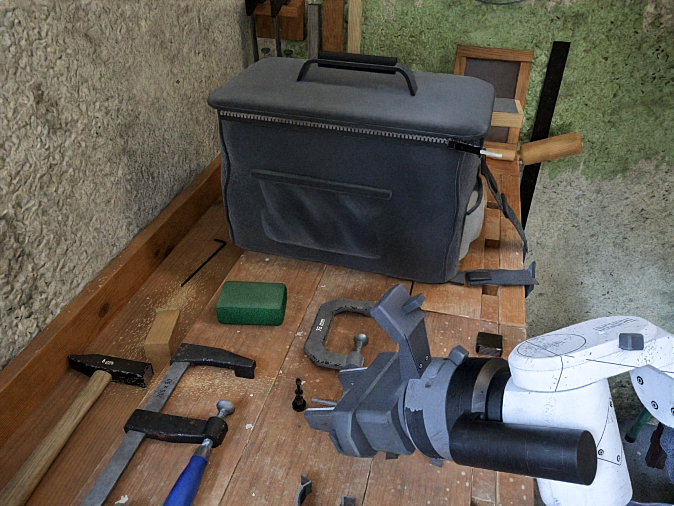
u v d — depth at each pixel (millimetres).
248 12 1154
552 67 1173
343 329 741
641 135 1215
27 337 713
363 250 802
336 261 844
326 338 727
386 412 479
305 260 870
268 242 857
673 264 1367
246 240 867
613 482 387
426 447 461
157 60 910
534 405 393
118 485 551
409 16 1194
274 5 1131
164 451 584
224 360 670
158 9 883
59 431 649
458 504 540
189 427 587
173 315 837
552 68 1174
